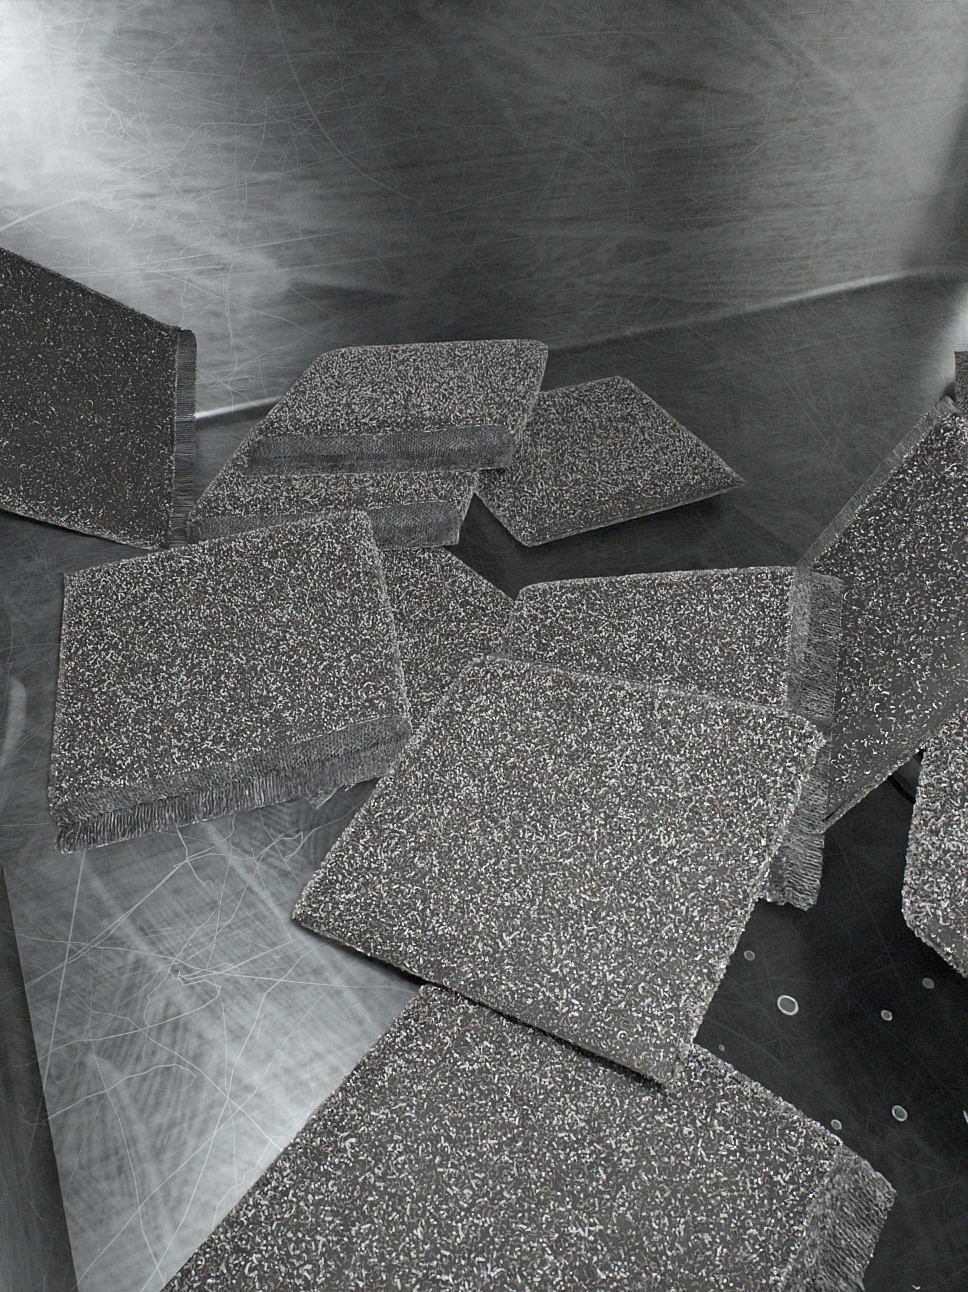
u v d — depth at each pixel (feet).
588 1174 0.609
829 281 1.813
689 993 0.617
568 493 1.233
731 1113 0.632
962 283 1.894
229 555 1.019
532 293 1.534
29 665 1.039
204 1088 0.730
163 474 1.196
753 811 0.689
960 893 0.646
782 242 1.705
